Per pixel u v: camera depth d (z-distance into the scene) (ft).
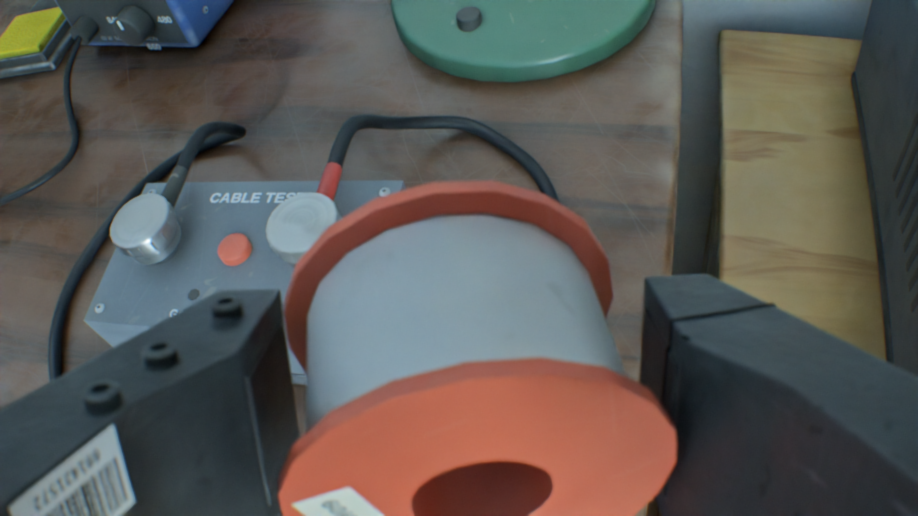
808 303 1.275
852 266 1.297
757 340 0.243
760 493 0.228
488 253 0.260
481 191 0.270
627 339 0.883
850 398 0.200
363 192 0.918
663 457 0.253
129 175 1.245
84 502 0.196
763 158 1.483
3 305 1.129
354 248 0.281
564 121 1.111
